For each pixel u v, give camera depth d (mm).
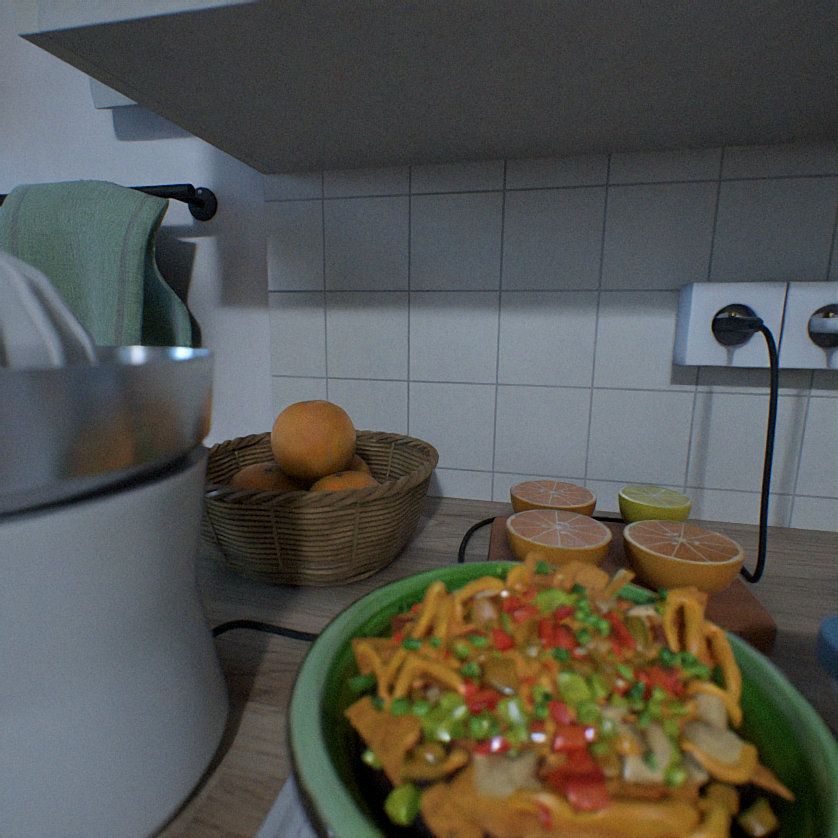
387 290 578
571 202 518
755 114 406
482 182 535
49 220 562
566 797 144
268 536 361
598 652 183
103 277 548
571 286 533
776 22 285
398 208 559
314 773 151
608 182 507
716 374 516
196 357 192
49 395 142
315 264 592
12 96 647
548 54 322
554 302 539
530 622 191
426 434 598
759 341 465
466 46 314
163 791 194
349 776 165
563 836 139
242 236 609
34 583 152
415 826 153
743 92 369
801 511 520
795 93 370
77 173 645
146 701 191
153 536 184
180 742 203
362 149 499
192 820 206
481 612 201
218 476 472
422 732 171
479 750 157
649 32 297
